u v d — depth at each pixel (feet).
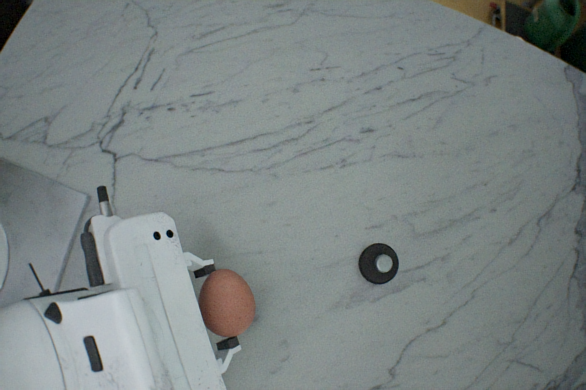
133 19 1.689
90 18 1.692
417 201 1.508
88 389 0.552
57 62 1.626
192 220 1.464
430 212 1.498
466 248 1.466
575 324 1.389
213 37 1.667
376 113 1.595
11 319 0.533
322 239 1.461
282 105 1.590
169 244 0.992
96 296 0.576
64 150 1.518
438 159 1.555
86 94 1.585
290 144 1.549
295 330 1.376
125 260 0.844
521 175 1.551
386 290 1.420
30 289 1.332
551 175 1.558
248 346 1.356
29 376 0.484
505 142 1.587
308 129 1.567
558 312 1.403
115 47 1.648
